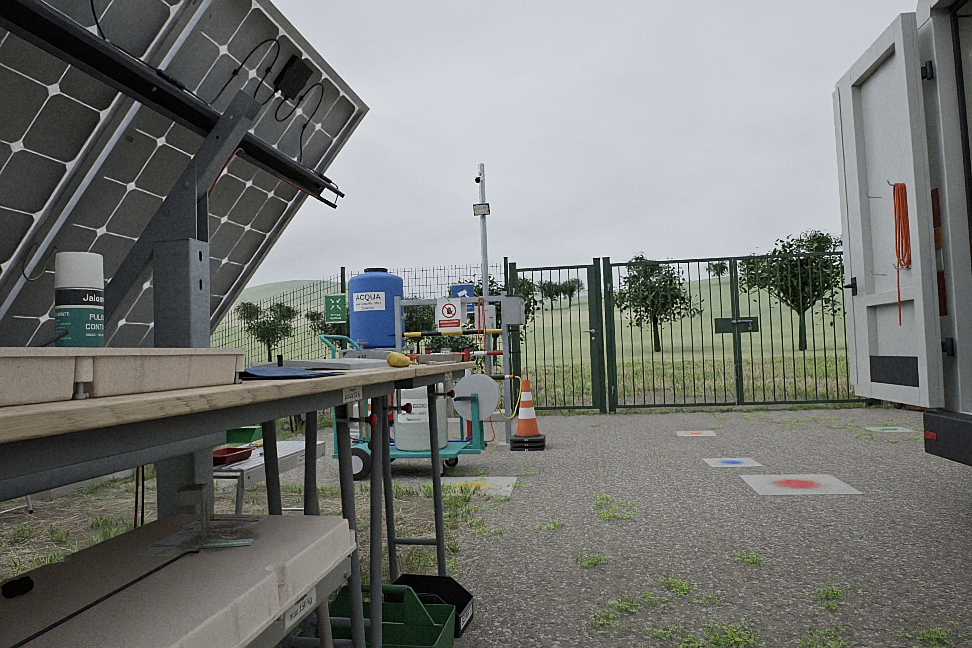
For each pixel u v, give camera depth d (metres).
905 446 4.638
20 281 1.632
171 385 0.655
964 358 2.657
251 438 6.266
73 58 1.257
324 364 1.462
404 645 1.532
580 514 3.115
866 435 5.128
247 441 6.272
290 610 0.879
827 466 4.036
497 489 3.743
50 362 0.499
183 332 1.684
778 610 1.891
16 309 1.661
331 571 1.023
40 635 0.617
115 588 0.748
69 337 0.893
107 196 1.736
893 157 2.989
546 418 7.587
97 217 1.753
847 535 2.588
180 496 0.947
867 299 3.248
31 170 1.485
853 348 3.438
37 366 0.487
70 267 0.898
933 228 2.699
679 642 1.716
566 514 3.125
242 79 1.890
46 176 1.531
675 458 4.564
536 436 5.231
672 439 5.500
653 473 4.055
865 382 3.311
